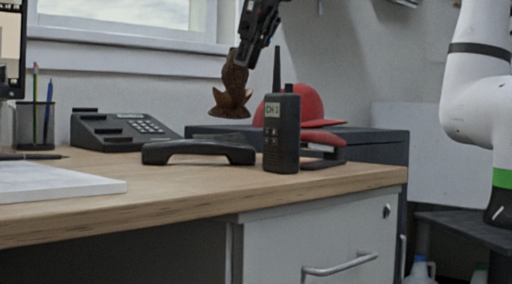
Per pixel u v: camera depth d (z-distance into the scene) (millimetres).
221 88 1693
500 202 937
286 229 781
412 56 2531
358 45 2206
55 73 1302
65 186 590
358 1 2190
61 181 626
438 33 2554
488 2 1073
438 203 1963
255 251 738
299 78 1954
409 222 2607
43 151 1136
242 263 724
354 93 2203
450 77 1102
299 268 808
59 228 521
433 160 1961
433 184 1968
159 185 707
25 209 520
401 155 1598
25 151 1125
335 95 2112
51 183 608
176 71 1550
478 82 1038
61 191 586
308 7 1967
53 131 1195
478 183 1861
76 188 598
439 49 2556
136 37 1425
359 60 2216
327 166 948
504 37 1073
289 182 765
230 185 723
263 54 1816
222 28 1747
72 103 1341
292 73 1925
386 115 2063
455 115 1073
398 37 2430
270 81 1848
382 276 983
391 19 2380
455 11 2494
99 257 910
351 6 2157
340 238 878
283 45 1883
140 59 1461
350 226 896
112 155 1087
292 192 767
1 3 1015
